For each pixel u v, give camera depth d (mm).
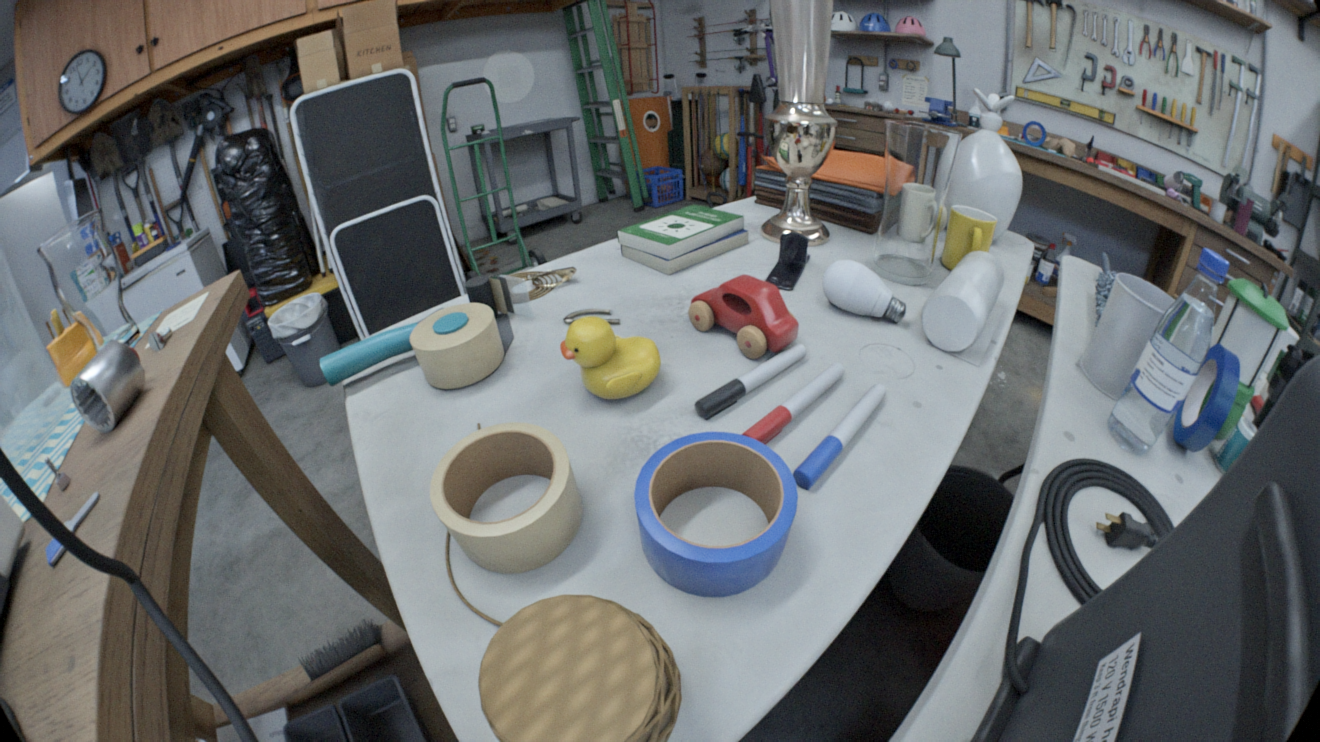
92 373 108
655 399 379
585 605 159
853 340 434
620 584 236
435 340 388
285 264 1606
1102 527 189
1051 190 1674
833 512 266
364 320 1854
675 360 426
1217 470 176
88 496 80
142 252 1210
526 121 3029
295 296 1719
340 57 1638
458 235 3064
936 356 398
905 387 364
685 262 603
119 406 127
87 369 106
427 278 1985
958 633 200
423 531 267
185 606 144
